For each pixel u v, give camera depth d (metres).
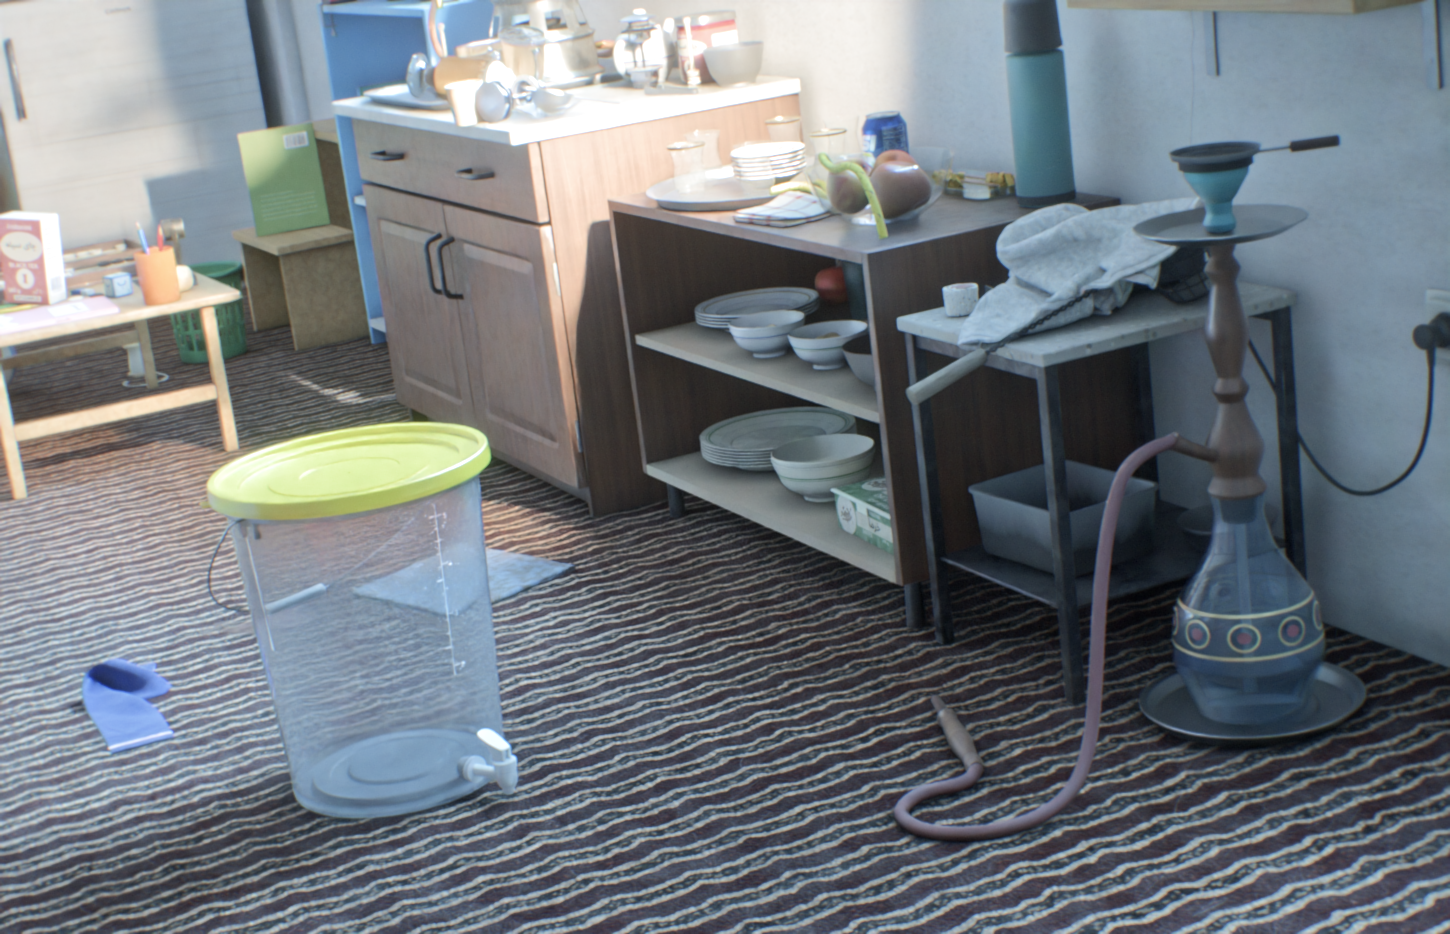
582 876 2.517
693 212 3.435
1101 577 2.550
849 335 3.285
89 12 6.148
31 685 3.363
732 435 3.731
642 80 3.951
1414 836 2.362
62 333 4.376
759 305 3.706
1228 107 2.906
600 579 3.506
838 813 2.591
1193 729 2.681
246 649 3.398
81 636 3.557
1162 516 3.077
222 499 2.669
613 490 3.831
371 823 2.727
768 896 2.415
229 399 4.566
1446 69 2.560
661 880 2.483
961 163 3.486
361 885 2.566
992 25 3.331
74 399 5.245
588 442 3.796
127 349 5.408
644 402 3.741
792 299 3.687
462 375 4.188
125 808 2.867
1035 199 3.107
